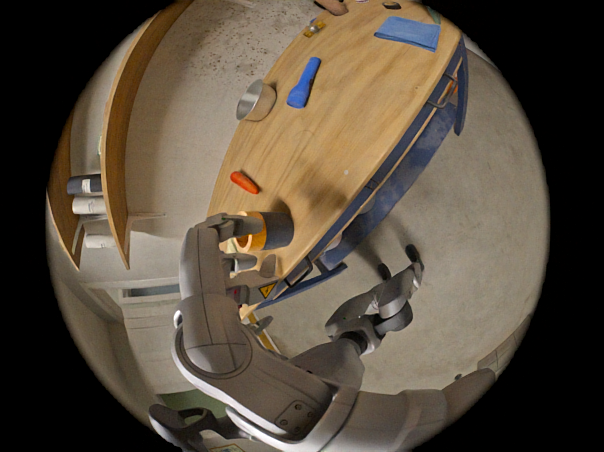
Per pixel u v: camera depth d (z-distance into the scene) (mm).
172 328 1360
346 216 420
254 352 73
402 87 175
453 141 616
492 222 465
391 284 461
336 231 462
